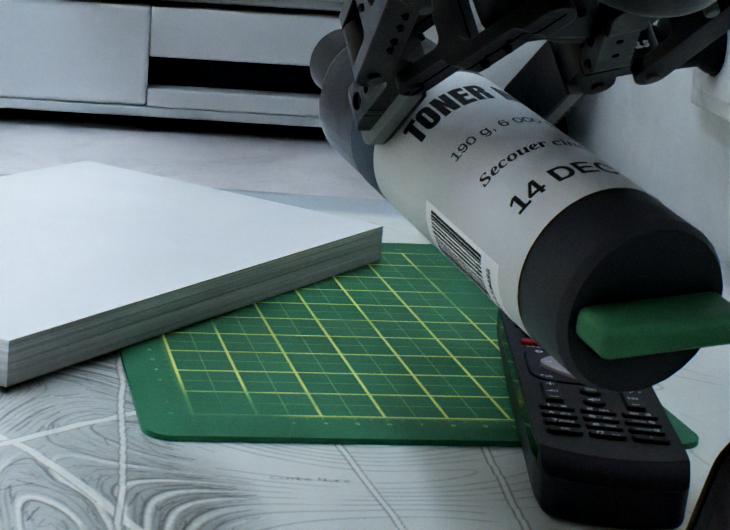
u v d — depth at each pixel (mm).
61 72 1204
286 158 1143
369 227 849
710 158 973
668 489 525
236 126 1263
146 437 588
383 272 834
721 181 952
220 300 738
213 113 1208
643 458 534
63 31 1200
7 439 578
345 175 1095
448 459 585
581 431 552
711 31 520
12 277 711
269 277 769
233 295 746
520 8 482
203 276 732
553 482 531
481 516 536
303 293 785
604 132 1203
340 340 713
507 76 1202
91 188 902
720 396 675
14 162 1071
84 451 571
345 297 783
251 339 706
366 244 843
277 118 1208
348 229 842
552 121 562
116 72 1204
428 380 665
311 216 867
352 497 545
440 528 524
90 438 584
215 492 542
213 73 1228
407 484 559
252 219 851
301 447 588
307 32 1199
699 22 517
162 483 547
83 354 660
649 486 525
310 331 723
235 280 746
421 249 888
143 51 1202
